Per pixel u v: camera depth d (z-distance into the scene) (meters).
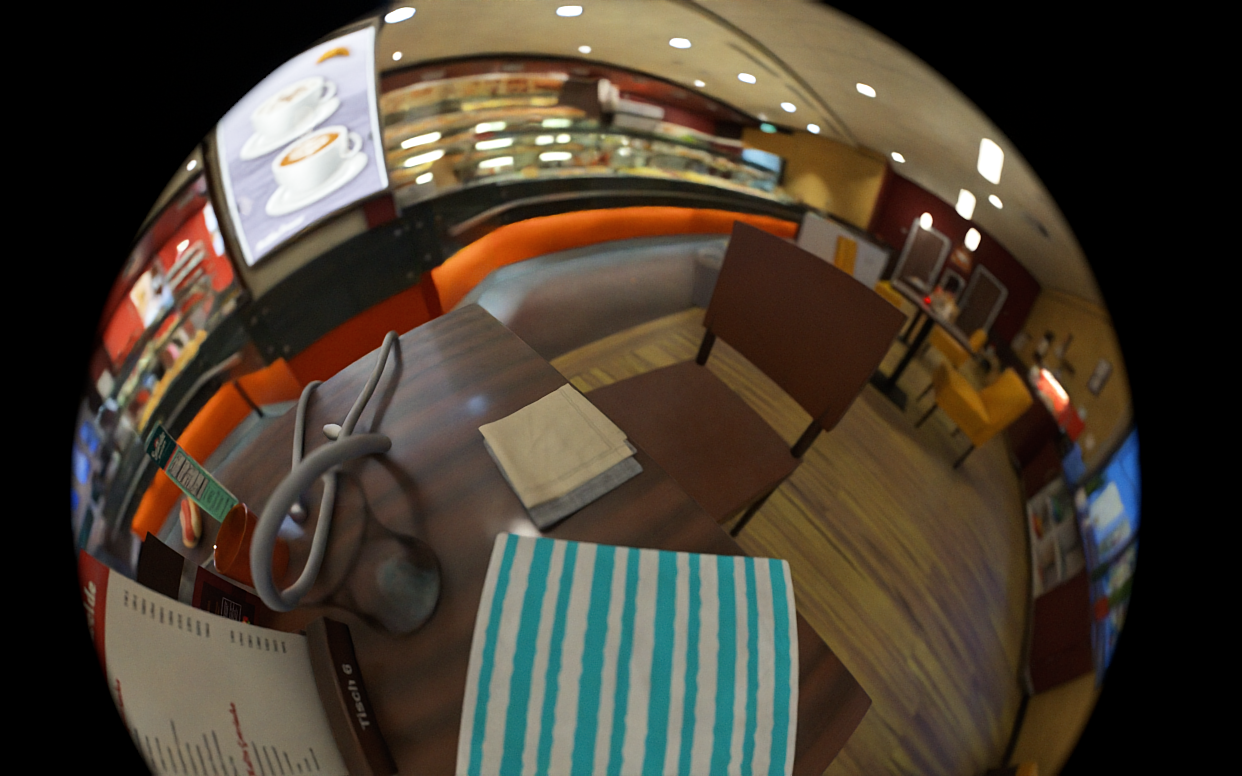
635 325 1.725
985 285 1.912
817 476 1.173
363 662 0.159
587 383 1.415
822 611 0.873
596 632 0.183
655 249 2.737
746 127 3.151
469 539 0.215
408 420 0.279
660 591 0.198
